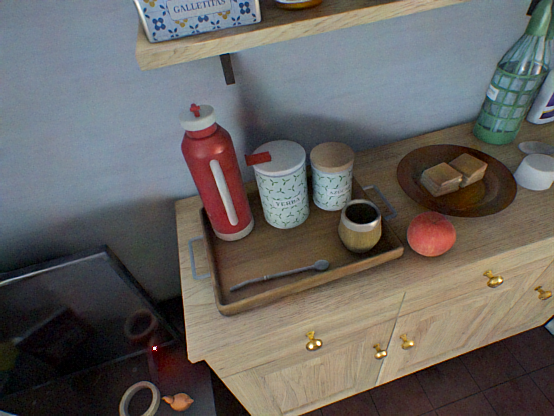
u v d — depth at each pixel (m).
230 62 0.610
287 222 0.684
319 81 0.711
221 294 0.602
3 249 0.770
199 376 0.894
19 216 0.723
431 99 0.836
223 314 0.569
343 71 0.711
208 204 0.617
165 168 0.748
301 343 0.662
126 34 0.548
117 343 0.833
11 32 0.505
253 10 0.418
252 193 0.749
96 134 0.648
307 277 0.611
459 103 0.873
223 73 0.640
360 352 0.823
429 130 0.910
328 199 0.698
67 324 0.721
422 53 0.737
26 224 0.742
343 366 0.856
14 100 0.568
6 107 0.572
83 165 0.685
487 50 0.783
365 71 0.727
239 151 0.776
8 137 0.606
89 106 0.609
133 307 0.749
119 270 0.653
